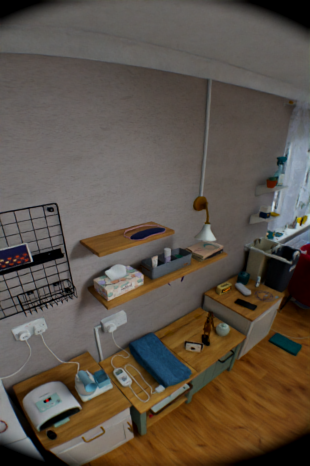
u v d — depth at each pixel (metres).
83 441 0.975
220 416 1.464
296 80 1.315
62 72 0.765
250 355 1.940
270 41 0.734
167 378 1.264
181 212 1.388
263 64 1.043
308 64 0.958
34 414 0.920
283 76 1.248
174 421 1.447
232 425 1.396
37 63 0.709
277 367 1.808
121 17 0.593
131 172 1.087
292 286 2.263
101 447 1.111
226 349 1.520
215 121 1.272
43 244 0.971
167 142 1.140
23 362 1.128
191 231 1.511
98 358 1.456
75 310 1.201
